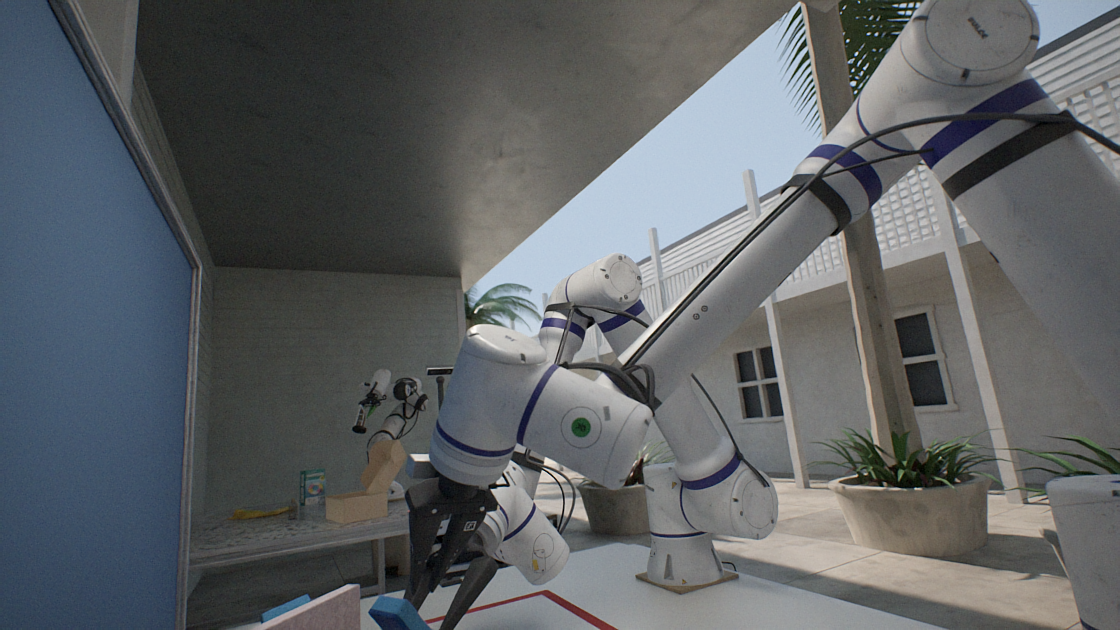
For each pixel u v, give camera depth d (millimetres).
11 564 531
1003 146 534
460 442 593
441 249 6387
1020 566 3568
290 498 6066
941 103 563
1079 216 506
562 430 556
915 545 4006
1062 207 512
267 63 3063
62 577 650
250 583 5107
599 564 1625
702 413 1233
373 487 2667
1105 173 512
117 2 1236
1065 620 2716
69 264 662
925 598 3176
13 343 530
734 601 1206
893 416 4399
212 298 6124
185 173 4156
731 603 1195
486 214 5484
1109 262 496
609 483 560
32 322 569
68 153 656
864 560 4021
